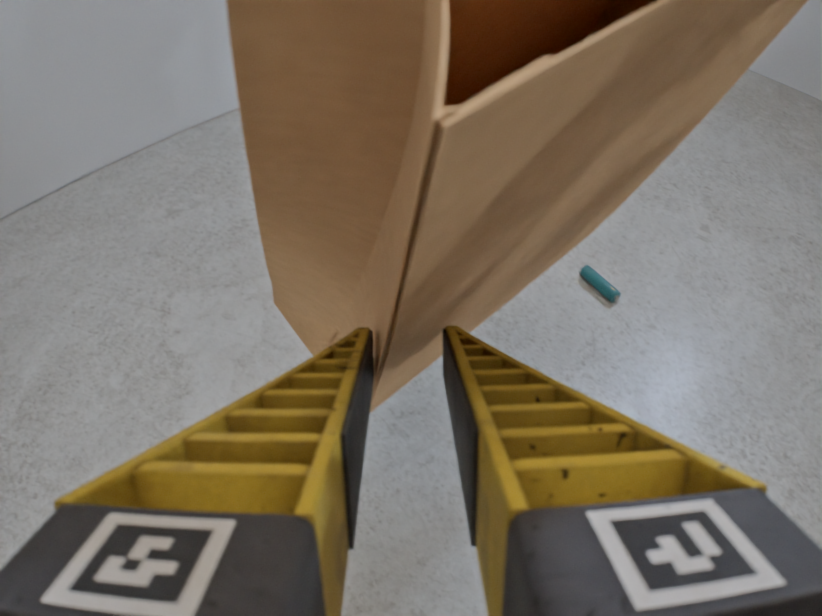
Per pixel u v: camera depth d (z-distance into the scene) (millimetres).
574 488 82
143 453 85
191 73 819
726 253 582
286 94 103
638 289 550
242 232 654
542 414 106
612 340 506
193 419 468
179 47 782
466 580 363
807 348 481
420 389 480
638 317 524
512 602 65
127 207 716
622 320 522
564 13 199
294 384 129
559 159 89
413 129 106
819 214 628
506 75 225
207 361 514
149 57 760
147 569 56
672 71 94
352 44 87
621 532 62
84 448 449
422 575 367
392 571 370
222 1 783
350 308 229
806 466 397
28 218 723
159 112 821
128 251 645
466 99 219
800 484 387
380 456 436
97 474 430
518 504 70
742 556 55
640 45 65
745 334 500
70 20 651
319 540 71
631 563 57
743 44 128
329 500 81
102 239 668
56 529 61
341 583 90
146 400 484
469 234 89
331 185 144
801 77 879
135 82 767
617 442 94
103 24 686
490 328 525
